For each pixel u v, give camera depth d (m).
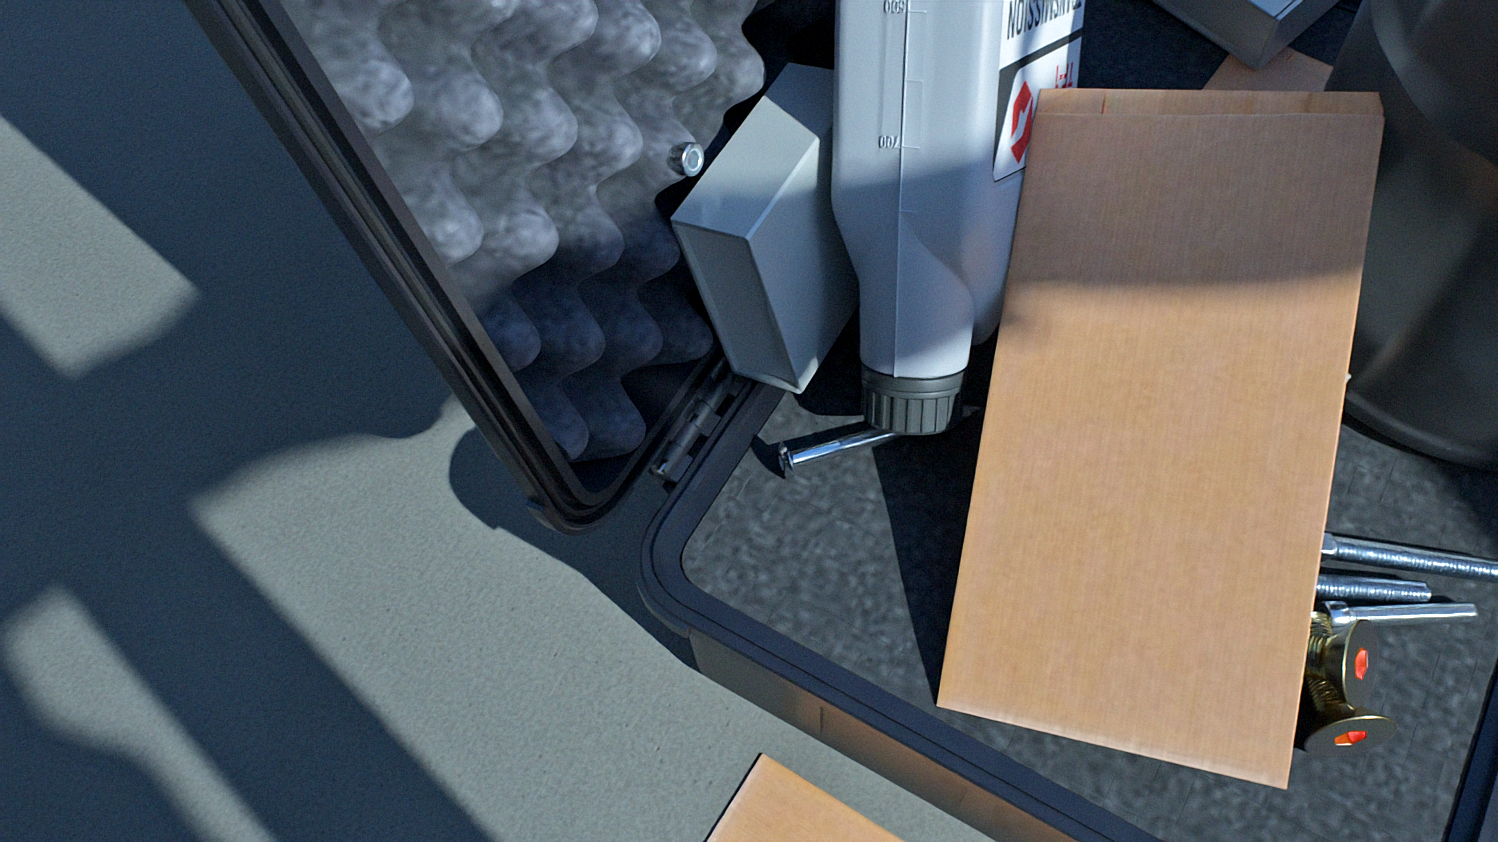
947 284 0.458
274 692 0.597
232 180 0.759
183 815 0.569
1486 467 0.491
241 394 0.682
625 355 0.471
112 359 0.696
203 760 0.582
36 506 0.651
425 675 0.599
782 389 0.530
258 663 0.605
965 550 0.464
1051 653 0.446
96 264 0.730
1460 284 0.431
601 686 0.594
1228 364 0.436
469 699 0.593
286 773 0.578
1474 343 0.445
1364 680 0.432
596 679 0.596
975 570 0.461
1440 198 0.417
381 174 0.343
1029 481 0.458
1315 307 0.427
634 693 0.592
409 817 0.566
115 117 0.788
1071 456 0.453
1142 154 0.458
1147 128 0.458
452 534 0.636
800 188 0.460
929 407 0.477
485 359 0.401
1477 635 0.469
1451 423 0.481
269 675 0.601
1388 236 0.445
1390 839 0.433
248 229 0.739
